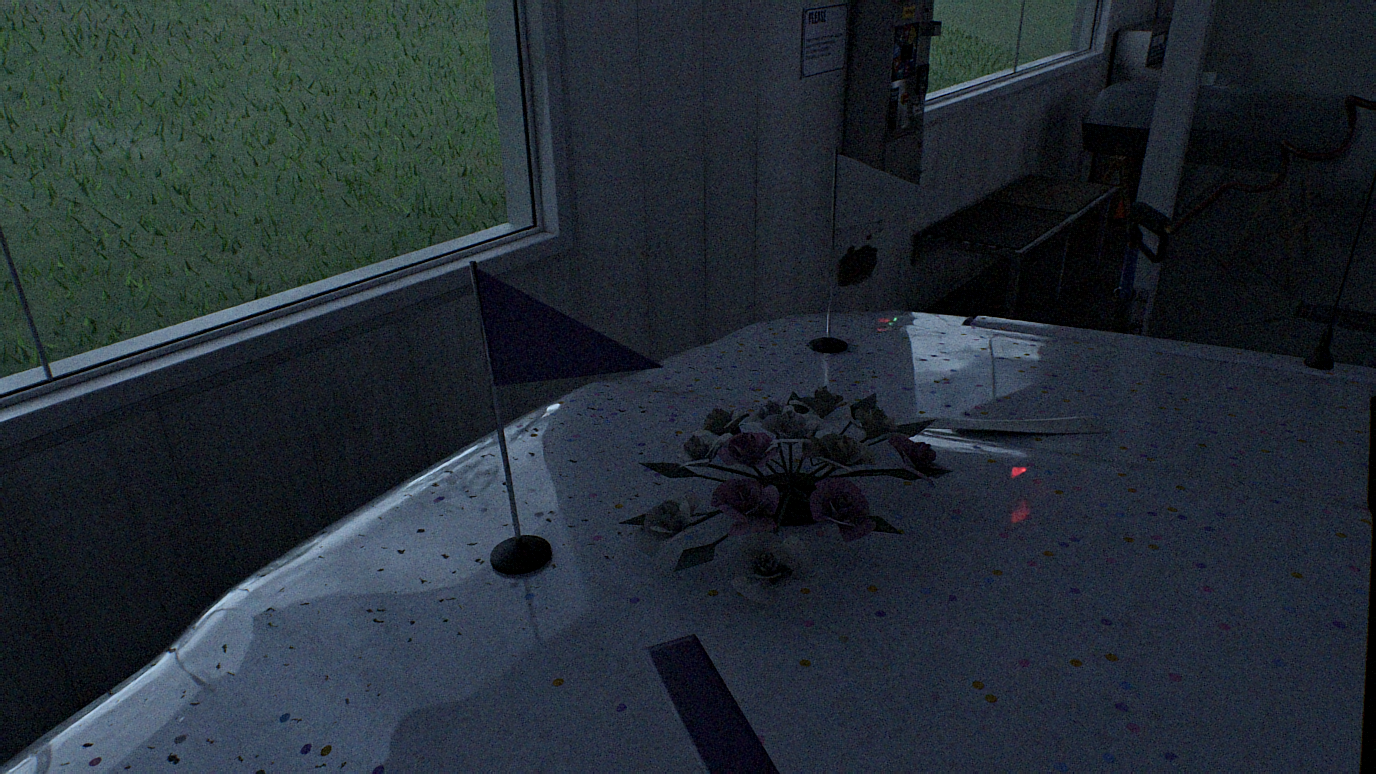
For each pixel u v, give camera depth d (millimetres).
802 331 1563
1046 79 5409
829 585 858
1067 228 4783
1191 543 889
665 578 885
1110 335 1526
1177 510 943
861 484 1020
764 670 763
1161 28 6179
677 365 1424
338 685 792
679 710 729
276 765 742
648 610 843
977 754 671
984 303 4970
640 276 3032
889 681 742
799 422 958
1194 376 1335
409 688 776
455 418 2573
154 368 1910
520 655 802
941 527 934
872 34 3568
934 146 4493
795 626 809
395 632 841
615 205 2851
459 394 2562
